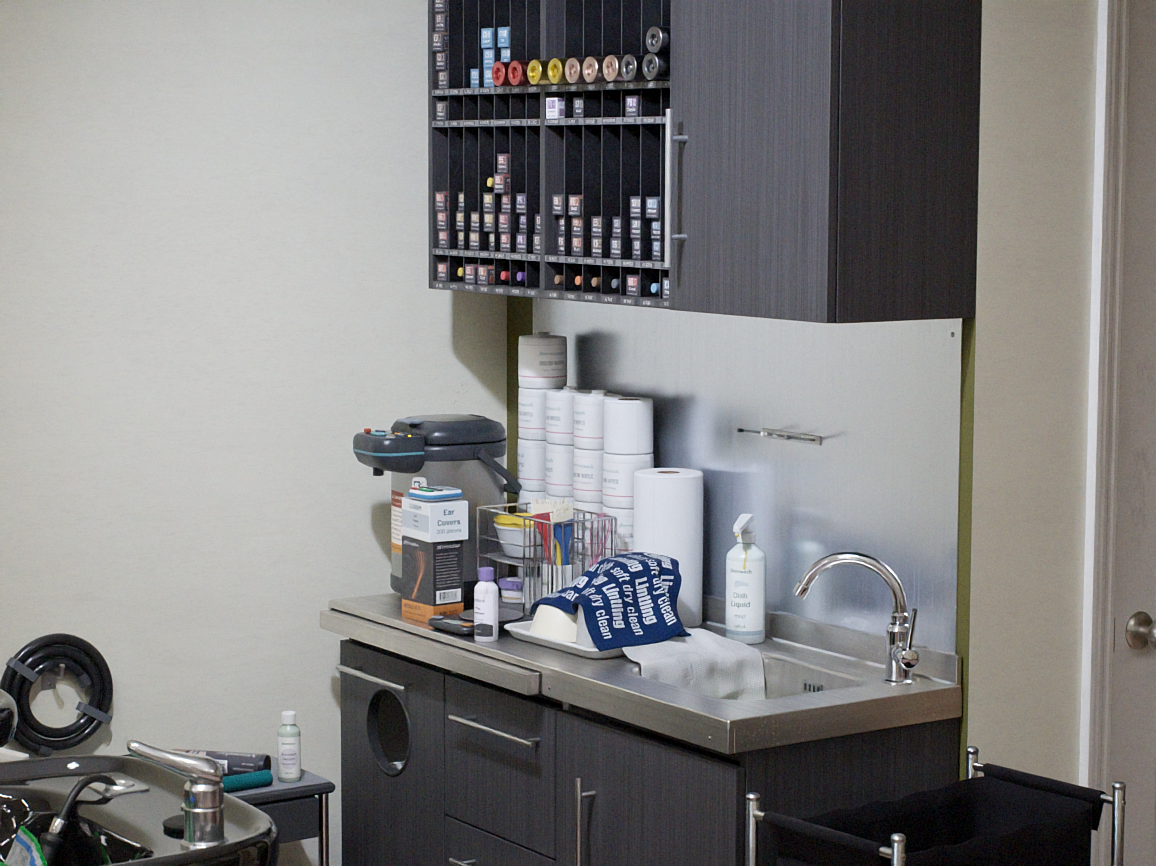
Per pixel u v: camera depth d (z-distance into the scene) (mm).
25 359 4604
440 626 4539
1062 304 4137
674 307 4183
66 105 4604
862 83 3859
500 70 4549
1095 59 4129
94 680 4701
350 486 5008
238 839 3204
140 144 4692
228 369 4835
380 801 4788
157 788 3547
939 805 3979
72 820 3480
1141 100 4201
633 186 4346
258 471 4891
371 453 4733
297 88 4864
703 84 4084
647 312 4764
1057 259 4121
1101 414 4185
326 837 4692
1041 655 4182
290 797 4633
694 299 4137
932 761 4088
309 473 4954
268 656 4939
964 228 4002
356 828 4872
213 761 3245
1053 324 4129
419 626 4598
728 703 3957
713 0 4049
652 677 4269
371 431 4842
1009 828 3992
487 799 4467
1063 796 3904
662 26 4166
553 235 4539
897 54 3892
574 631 4424
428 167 4847
